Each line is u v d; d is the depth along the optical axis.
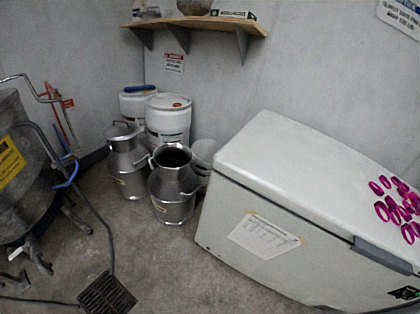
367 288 0.294
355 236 0.257
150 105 0.938
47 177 0.497
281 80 0.795
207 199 0.549
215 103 1.137
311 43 0.599
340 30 0.478
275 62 0.760
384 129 0.552
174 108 0.950
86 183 1.155
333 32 0.504
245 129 0.572
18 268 0.441
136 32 0.964
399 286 0.199
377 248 0.224
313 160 0.476
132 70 1.268
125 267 0.740
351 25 0.431
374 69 0.466
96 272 0.662
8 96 0.268
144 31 1.014
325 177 0.408
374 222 0.276
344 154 0.569
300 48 0.645
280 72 0.774
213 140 1.245
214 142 1.254
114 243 0.840
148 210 1.095
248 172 0.378
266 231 0.450
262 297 0.702
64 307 0.426
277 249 0.468
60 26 0.569
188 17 0.613
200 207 1.198
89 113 1.102
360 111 0.608
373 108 0.554
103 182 1.208
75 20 0.627
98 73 1.004
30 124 0.353
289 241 0.412
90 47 0.834
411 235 0.220
